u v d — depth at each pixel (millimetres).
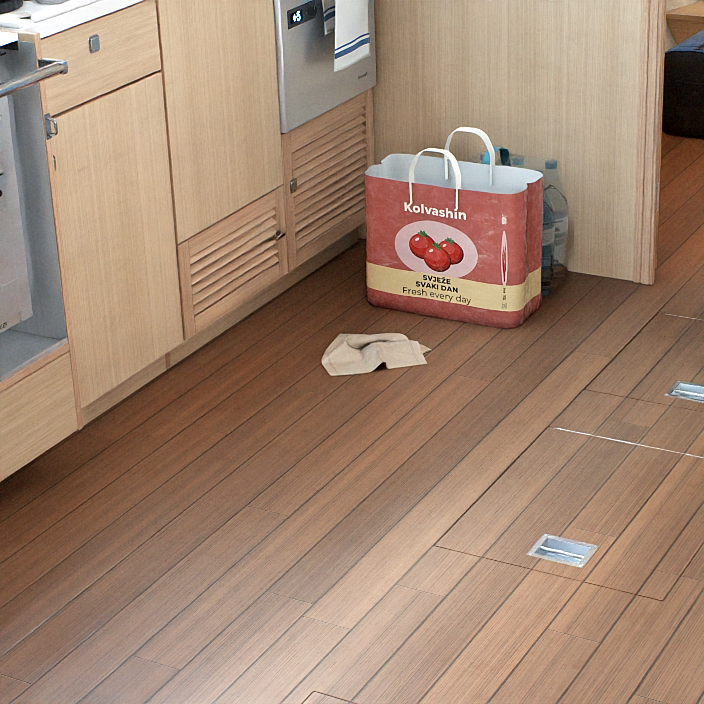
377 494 3447
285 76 4132
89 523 3383
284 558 3235
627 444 3604
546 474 3497
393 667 2899
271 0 4046
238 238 4116
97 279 3632
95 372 3681
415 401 3828
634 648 2924
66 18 3391
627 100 4248
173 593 3137
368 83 4505
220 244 4034
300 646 2967
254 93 4049
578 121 4333
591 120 4315
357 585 3139
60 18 3374
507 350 4060
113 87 3569
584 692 2815
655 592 3081
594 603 3056
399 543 3270
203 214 3944
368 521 3350
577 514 3345
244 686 2865
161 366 4006
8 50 3284
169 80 3737
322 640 2981
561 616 3022
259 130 4096
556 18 4258
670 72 5448
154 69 3685
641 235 4354
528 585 3118
